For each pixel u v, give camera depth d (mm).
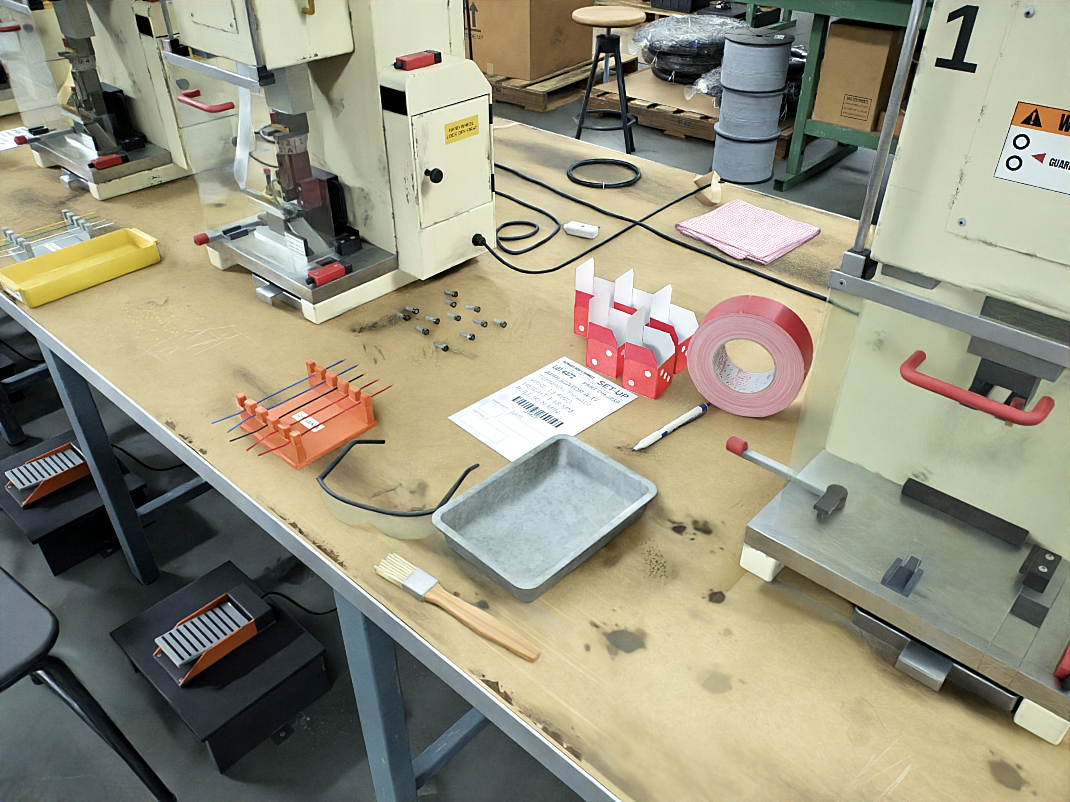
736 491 972
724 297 1354
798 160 3726
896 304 624
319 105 1308
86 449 1631
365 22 1149
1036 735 718
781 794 675
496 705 745
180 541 1968
